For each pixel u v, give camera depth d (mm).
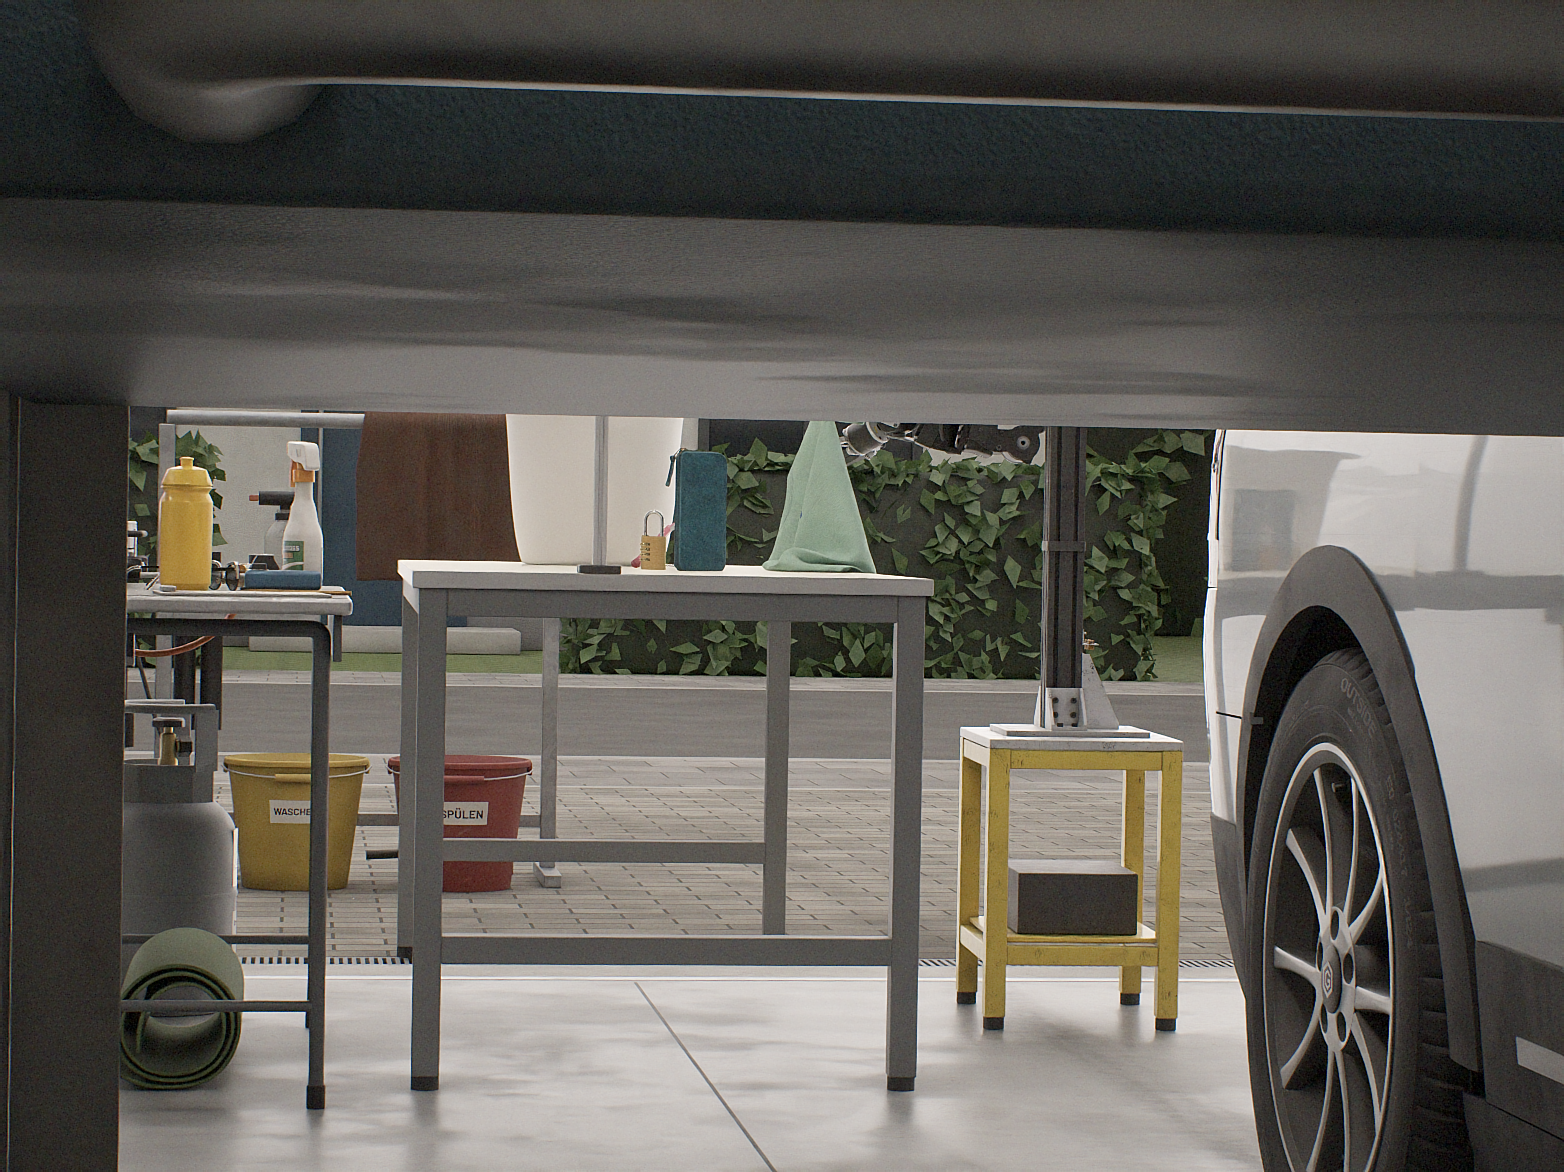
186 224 320
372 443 8442
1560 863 3168
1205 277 362
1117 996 6553
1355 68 252
